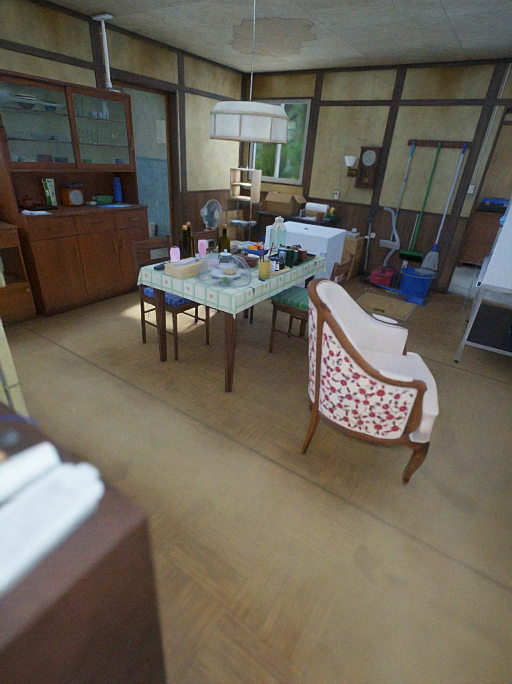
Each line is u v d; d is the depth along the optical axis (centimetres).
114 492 73.0
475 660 121.5
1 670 51.1
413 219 460.8
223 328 337.5
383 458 201.9
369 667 118.0
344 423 174.7
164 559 144.8
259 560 146.8
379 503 175.1
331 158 490.1
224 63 464.0
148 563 75.4
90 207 349.9
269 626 126.5
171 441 203.2
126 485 175.1
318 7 271.5
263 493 176.0
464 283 520.5
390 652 122.0
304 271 274.2
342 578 142.6
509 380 286.2
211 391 247.9
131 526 66.5
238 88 510.6
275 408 235.7
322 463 195.7
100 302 374.0
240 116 207.6
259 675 114.4
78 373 257.0
